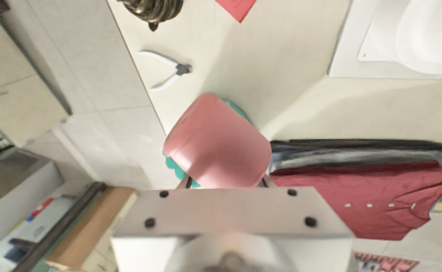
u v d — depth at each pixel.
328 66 0.335
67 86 1.481
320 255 0.089
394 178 0.330
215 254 0.075
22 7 1.169
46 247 1.700
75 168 2.246
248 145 0.168
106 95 1.444
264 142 0.184
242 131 0.169
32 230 2.319
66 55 1.308
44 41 1.281
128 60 1.221
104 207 2.056
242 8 0.295
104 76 1.341
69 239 1.815
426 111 0.342
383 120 0.369
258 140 0.178
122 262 0.095
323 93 0.365
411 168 0.327
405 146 0.374
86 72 1.357
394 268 1.948
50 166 2.217
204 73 0.396
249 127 0.180
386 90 0.336
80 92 1.488
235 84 0.395
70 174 2.369
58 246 1.777
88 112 1.606
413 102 0.338
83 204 2.036
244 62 0.364
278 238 0.087
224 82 0.398
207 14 0.329
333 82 0.349
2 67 1.217
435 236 1.544
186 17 0.340
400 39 0.222
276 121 0.425
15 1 1.156
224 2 0.296
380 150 0.361
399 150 0.352
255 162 0.169
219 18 0.329
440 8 0.189
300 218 0.097
